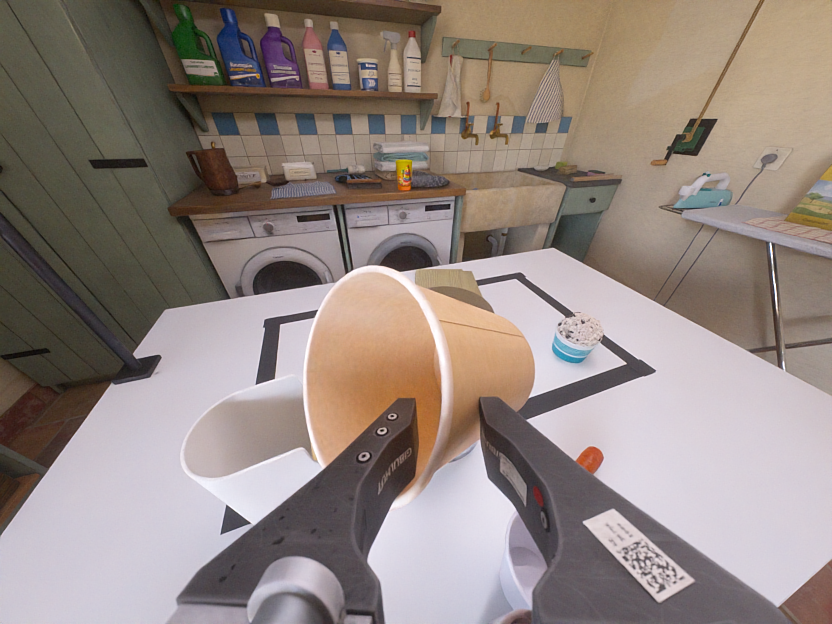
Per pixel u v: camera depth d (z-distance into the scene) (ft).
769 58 3.613
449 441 0.346
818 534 1.129
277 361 1.899
